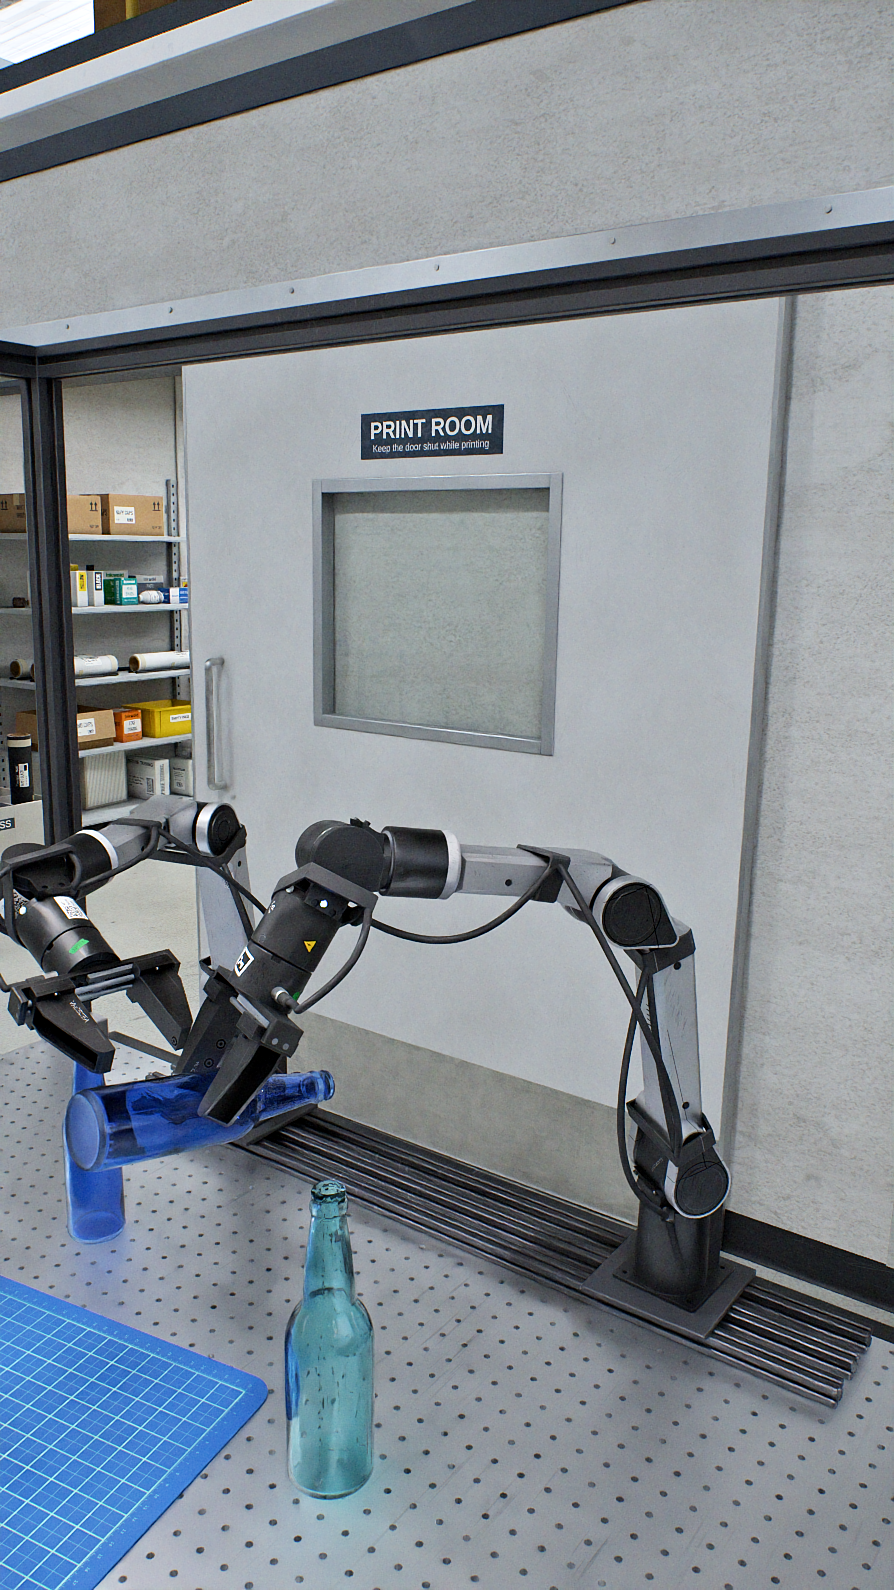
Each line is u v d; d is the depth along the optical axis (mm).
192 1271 1171
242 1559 833
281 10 572
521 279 1083
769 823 2476
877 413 2216
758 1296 1116
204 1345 1061
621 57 2391
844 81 2152
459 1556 839
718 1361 1050
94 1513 867
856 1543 853
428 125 2683
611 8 2390
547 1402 996
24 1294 1125
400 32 2678
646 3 2346
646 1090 1096
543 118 2514
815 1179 2545
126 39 3183
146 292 3301
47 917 1011
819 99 2183
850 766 2356
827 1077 2491
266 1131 1406
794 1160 2567
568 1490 901
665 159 2374
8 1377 1010
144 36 3142
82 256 3432
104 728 6312
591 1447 946
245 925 1261
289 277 2992
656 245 2339
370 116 2770
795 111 2211
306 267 2955
